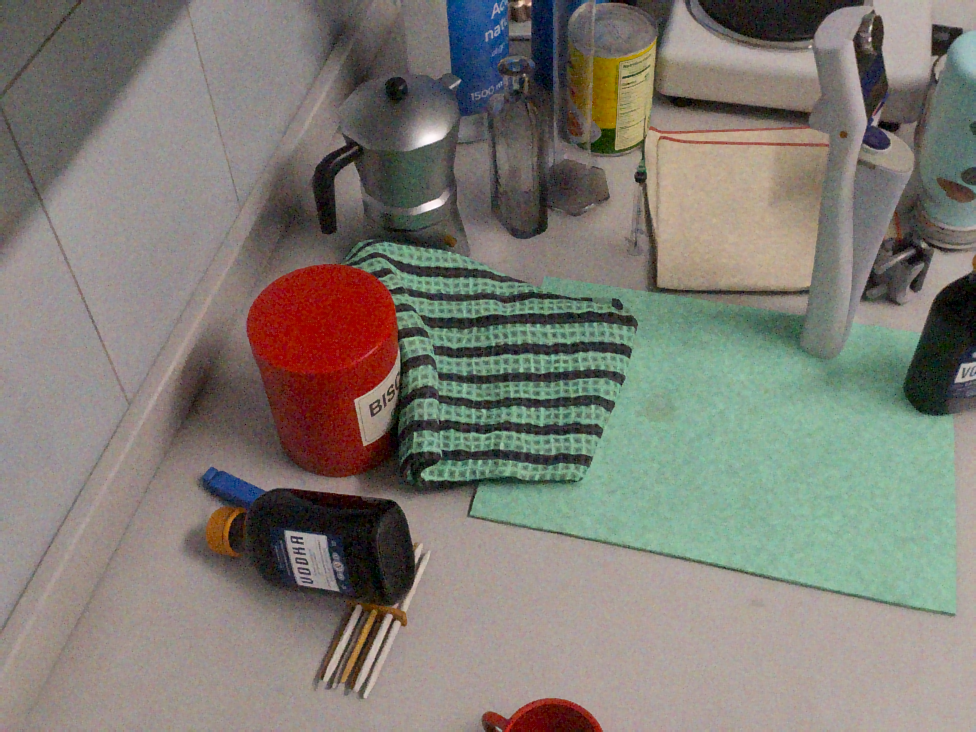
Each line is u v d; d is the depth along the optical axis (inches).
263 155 37.42
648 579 29.67
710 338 34.55
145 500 31.82
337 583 27.80
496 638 28.78
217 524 29.78
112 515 30.30
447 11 36.93
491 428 31.83
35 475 27.65
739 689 27.68
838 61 26.81
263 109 36.84
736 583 29.50
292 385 29.12
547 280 36.37
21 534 27.48
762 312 35.14
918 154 35.64
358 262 33.93
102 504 29.70
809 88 39.59
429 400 30.43
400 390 31.44
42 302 26.75
